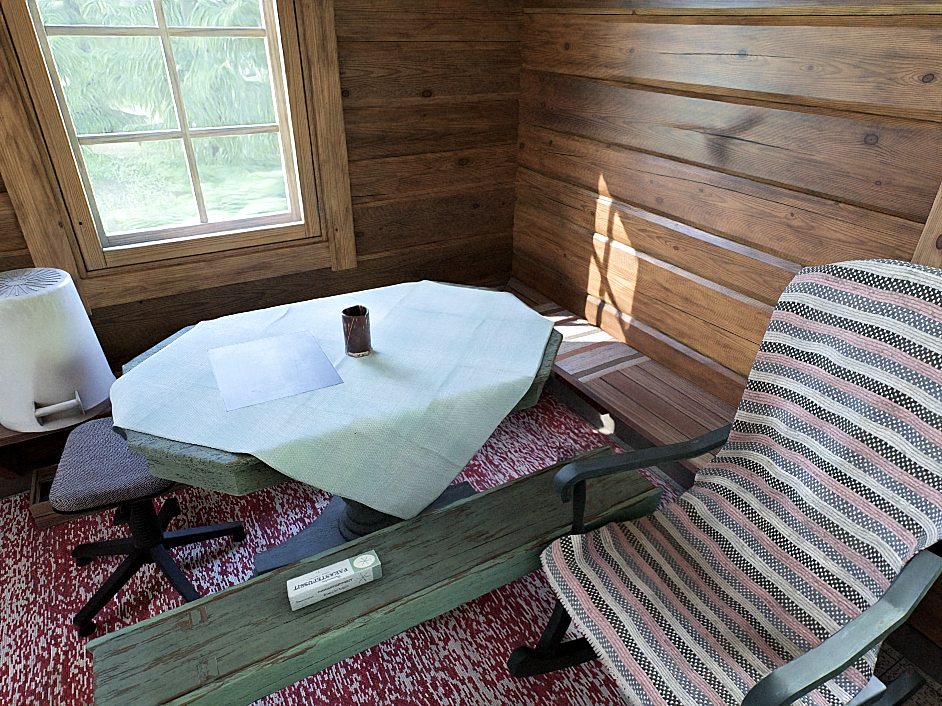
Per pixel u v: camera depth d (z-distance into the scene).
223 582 2.015
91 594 1.968
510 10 2.579
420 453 1.544
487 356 1.730
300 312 1.956
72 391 1.954
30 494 2.204
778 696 0.984
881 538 1.324
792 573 1.457
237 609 1.400
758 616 1.439
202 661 1.289
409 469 1.553
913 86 1.462
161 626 1.360
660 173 2.177
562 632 1.635
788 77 1.708
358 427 1.428
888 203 1.566
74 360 1.940
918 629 1.773
